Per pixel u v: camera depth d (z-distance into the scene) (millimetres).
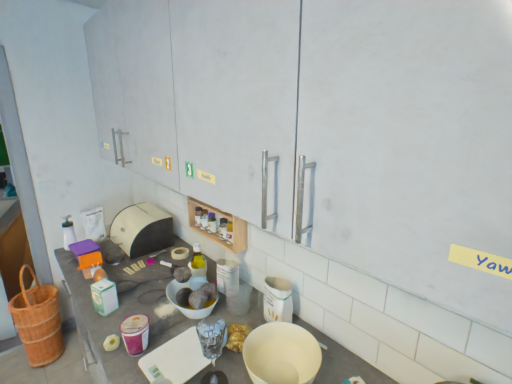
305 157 490
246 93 626
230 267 1160
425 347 745
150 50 940
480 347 651
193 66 764
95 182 2125
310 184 537
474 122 337
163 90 917
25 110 1767
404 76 385
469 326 660
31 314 1734
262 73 580
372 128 431
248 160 659
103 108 1445
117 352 912
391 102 403
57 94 1864
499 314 350
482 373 657
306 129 523
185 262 1475
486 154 333
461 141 349
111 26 1170
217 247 1453
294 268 1063
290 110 543
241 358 896
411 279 424
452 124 353
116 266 1425
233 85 654
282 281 1049
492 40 313
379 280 813
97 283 1087
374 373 847
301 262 1031
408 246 419
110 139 1443
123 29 1081
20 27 1683
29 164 1831
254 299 1187
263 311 1115
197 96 774
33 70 1759
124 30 1075
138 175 2165
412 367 781
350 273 882
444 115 358
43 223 1943
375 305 835
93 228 1626
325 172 508
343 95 457
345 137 467
